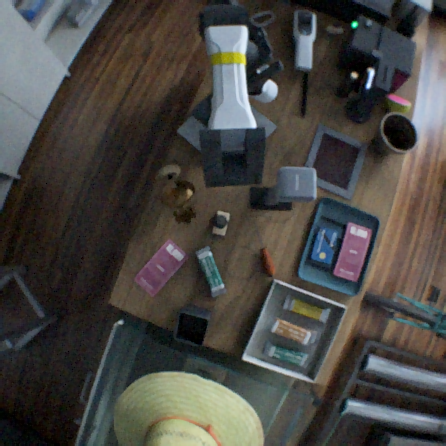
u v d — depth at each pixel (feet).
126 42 6.038
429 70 5.948
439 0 5.669
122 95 5.922
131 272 2.530
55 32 5.801
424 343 5.444
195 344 2.179
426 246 5.612
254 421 2.229
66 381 5.447
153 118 5.869
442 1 5.643
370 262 2.518
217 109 1.351
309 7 2.725
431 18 6.095
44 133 5.880
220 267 2.528
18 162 5.494
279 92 2.650
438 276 5.557
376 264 5.596
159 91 5.918
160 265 2.518
